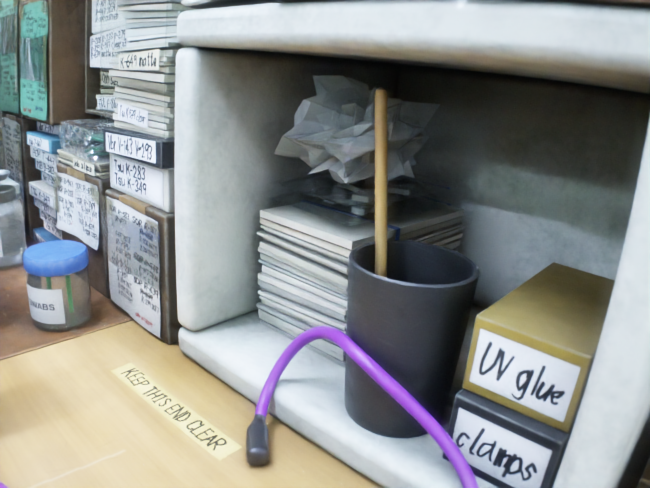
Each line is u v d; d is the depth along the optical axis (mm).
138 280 423
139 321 436
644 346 176
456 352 285
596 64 172
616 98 357
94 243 470
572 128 384
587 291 296
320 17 248
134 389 354
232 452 304
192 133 342
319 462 303
